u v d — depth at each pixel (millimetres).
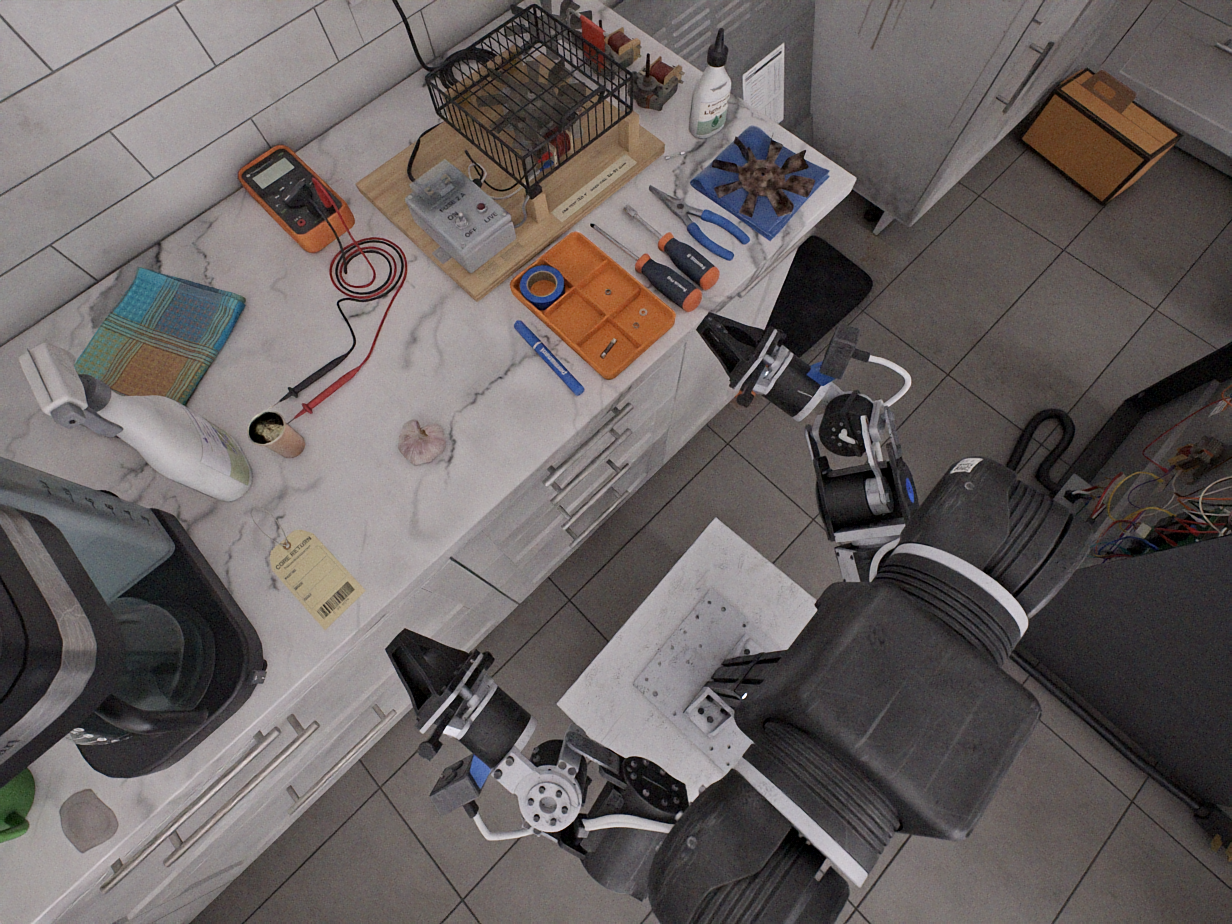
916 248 1978
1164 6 1827
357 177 948
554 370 814
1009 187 2054
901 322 1885
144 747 637
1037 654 1494
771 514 1685
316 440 797
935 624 397
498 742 551
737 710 510
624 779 560
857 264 1962
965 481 458
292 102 913
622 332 833
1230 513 965
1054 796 1438
